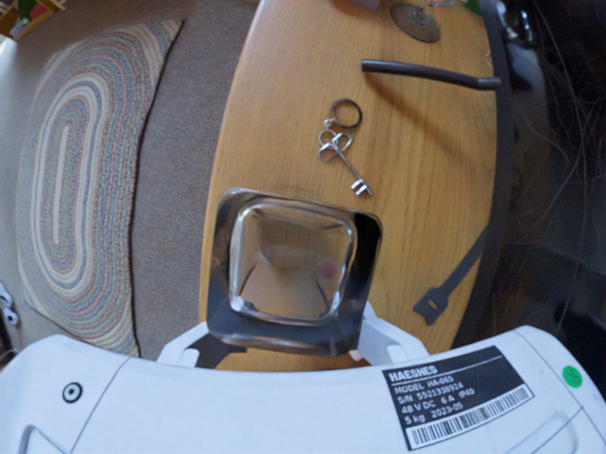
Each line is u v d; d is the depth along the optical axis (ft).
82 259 2.335
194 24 2.017
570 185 0.237
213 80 2.189
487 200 0.691
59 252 2.282
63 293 2.374
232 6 2.011
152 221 2.382
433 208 0.679
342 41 0.579
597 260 0.170
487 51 0.598
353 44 0.583
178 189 2.355
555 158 0.269
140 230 2.385
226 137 0.608
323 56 0.586
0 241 2.092
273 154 0.625
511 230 0.397
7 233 2.107
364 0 0.521
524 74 0.306
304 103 0.607
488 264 0.459
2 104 1.549
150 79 2.058
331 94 0.608
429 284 0.718
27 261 2.224
